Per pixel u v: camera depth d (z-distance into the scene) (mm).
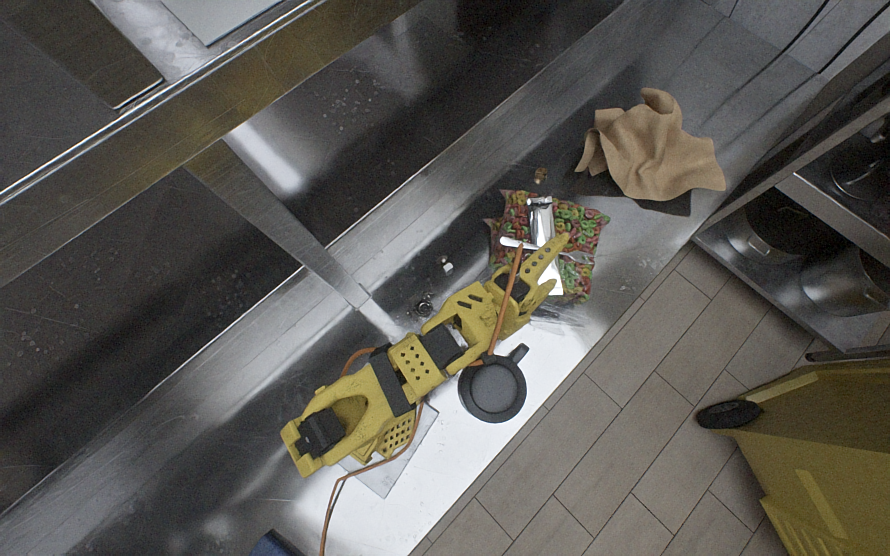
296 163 536
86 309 467
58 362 447
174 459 528
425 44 608
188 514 508
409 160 539
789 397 1261
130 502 511
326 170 533
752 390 1380
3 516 400
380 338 584
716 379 1428
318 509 511
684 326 1488
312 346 579
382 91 577
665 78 752
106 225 502
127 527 502
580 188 671
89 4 144
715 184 624
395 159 540
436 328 325
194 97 192
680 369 1436
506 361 462
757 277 1386
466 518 1274
